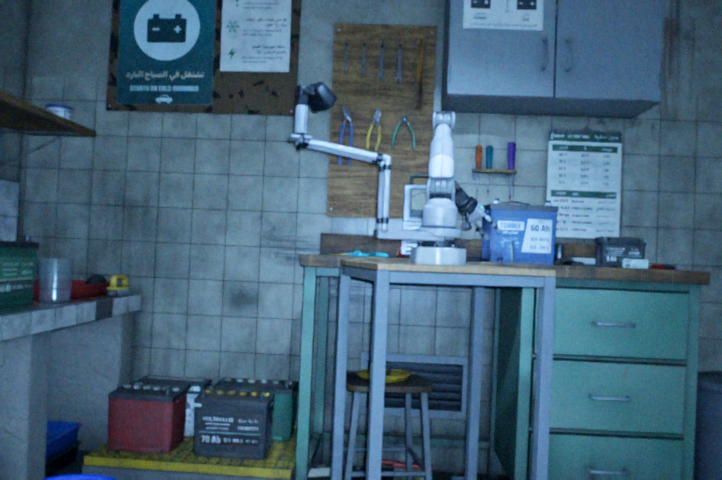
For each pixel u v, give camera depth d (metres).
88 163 2.825
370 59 2.762
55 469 2.354
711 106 2.700
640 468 2.099
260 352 2.766
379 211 1.780
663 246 2.695
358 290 2.753
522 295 2.147
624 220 2.706
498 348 2.647
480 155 2.709
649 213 2.701
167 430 2.287
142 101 2.812
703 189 2.693
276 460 2.269
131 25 2.824
